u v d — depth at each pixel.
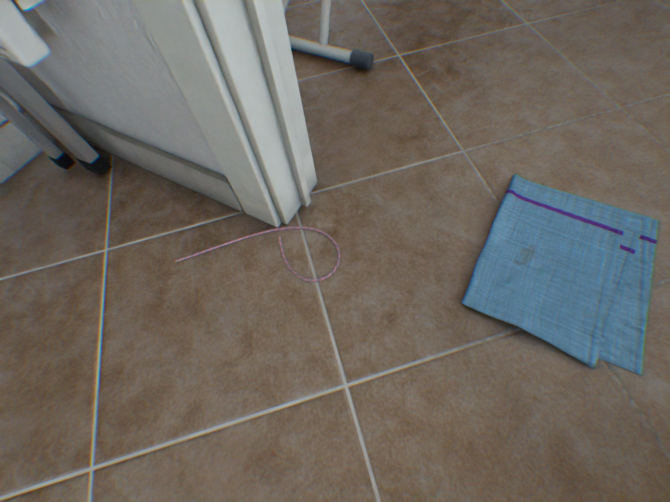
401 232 0.546
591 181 0.569
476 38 0.790
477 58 0.753
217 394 0.444
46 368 0.478
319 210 0.579
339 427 0.416
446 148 0.628
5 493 0.406
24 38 0.355
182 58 0.337
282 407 0.431
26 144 0.676
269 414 0.428
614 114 0.640
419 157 0.622
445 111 0.677
